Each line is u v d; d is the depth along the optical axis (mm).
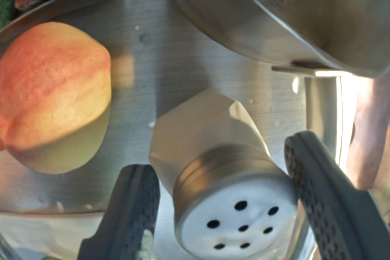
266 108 144
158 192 74
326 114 85
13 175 134
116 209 50
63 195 146
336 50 108
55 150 68
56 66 58
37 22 93
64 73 61
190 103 120
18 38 52
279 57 90
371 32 78
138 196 56
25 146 60
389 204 333
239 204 89
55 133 66
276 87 140
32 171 136
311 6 119
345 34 107
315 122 91
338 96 81
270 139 152
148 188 65
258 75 136
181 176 61
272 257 210
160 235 169
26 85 51
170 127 99
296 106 146
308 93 93
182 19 119
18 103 52
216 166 54
